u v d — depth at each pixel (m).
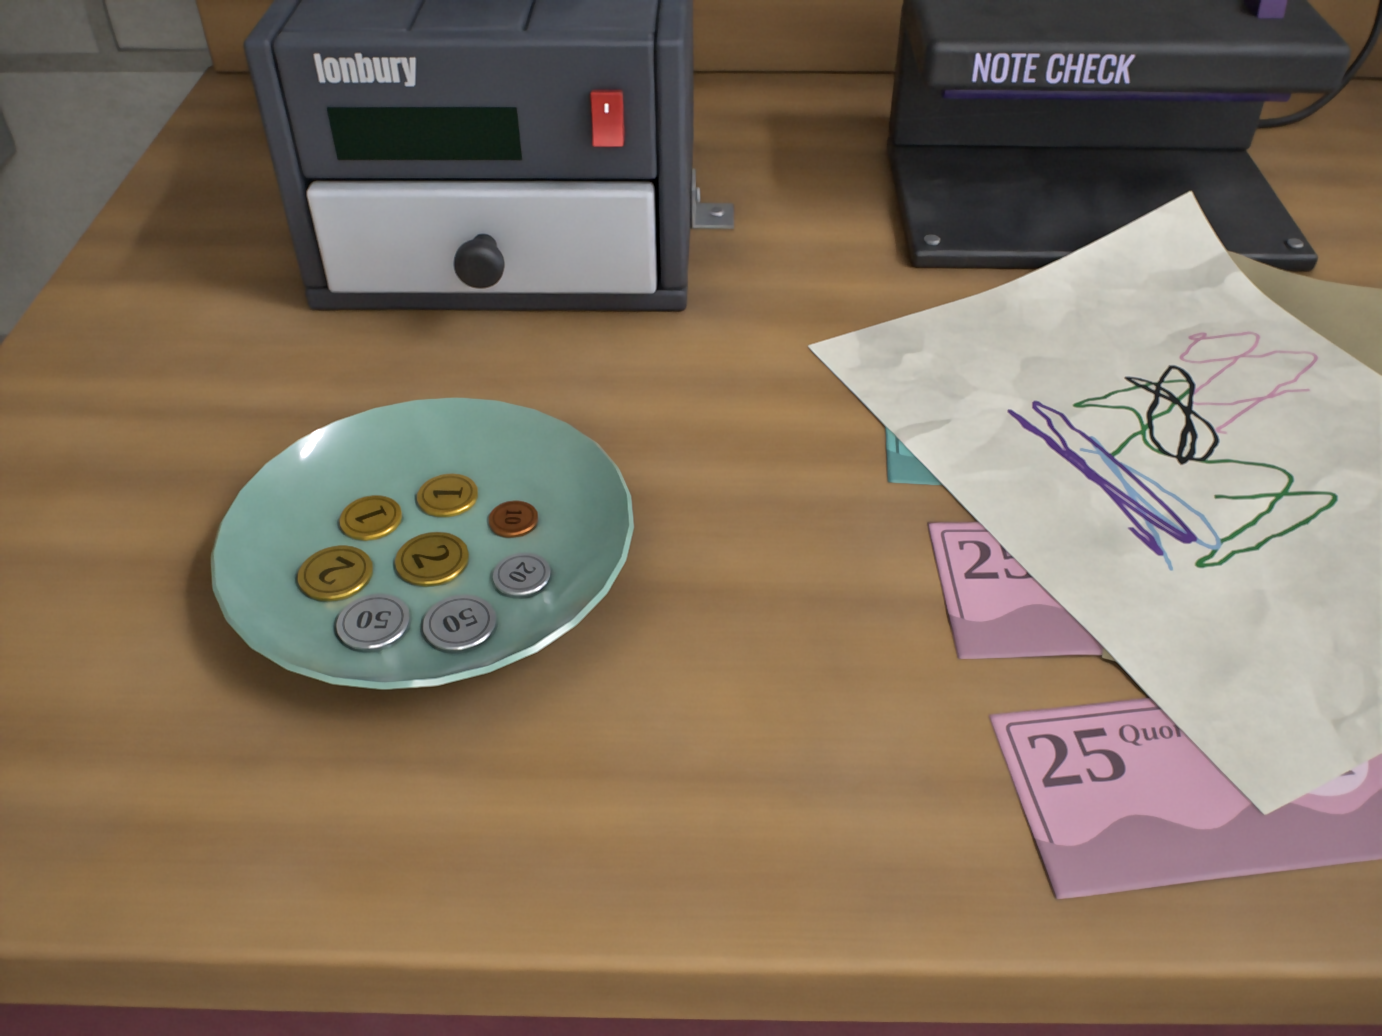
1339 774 0.386
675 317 0.578
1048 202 0.636
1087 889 0.359
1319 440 0.508
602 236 0.546
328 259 0.557
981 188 0.648
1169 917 0.352
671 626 0.436
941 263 0.605
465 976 0.348
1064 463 0.497
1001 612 0.438
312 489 0.473
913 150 0.679
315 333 0.570
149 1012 0.402
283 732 0.402
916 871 0.364
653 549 0.464
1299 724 0.401
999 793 0.384
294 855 0.369
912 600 0.444
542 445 0.485
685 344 0.562
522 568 0.448
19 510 0.482
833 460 0.501
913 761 0.393
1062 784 0.386
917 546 0.465
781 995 0.352
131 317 0.581
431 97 0.510
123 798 0.383
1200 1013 0.357
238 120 0.735
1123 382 0.537
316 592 0.440
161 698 0.413
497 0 0.525
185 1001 0.363
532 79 0.504
